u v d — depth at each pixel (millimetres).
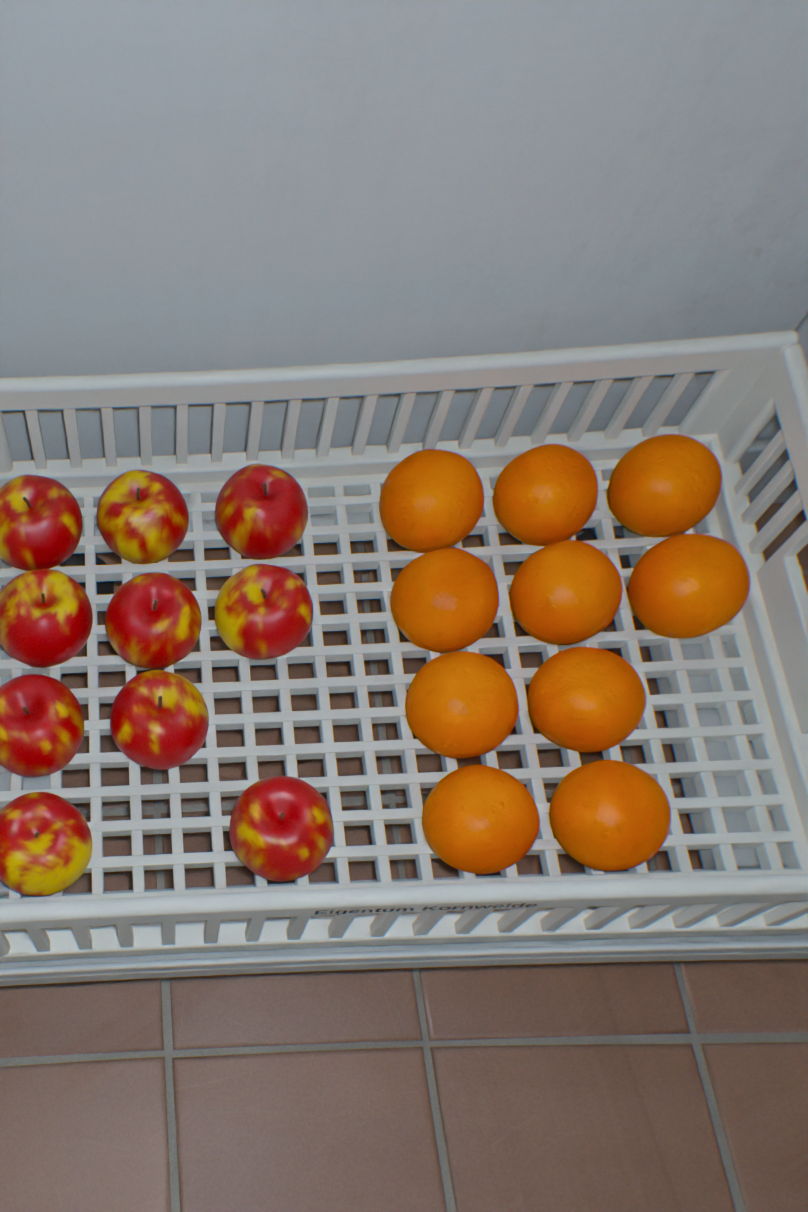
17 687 788
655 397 968
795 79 717
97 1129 893
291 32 663
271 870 755
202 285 822
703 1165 886
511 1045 919
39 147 718
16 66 672
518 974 939
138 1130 893
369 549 1094
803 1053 917
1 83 681
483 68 690
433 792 771
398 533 859
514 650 865
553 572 810
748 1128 897
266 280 822
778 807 821
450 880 795
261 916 689
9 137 712
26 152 721
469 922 734
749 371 852
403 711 845
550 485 839
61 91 686
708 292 865
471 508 843
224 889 793
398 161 741
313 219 777
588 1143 890
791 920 769
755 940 797
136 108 698
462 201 772
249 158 732
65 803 767
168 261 801
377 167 744
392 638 869
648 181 771
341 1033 921
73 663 861
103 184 743
